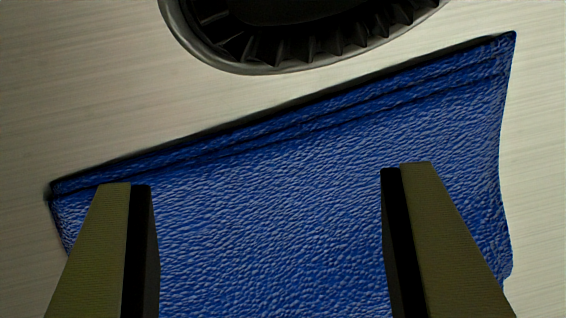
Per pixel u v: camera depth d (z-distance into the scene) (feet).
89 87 1.478
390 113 1.652
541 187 1.966
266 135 1.623
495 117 1.735
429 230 0.464
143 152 1.600
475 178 1.830
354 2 1.056
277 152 1.641
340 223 1.812
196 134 1.605
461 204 1.856
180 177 1.621
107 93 1.496
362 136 1.672
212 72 1.525
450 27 1.598
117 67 1.467
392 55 1.606
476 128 1.740
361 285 1.879
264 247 1.789
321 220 1.794
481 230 1.883
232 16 1.031
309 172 1.698
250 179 1.670
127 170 1.600
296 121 1.627
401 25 1.078
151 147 1.598
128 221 0.484
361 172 1.736
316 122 1.628
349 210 1.797
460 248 0.455
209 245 1.746
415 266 0.454
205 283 1.790
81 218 1.633
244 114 1.604
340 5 1.055
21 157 1.536
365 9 1.050
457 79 1.654
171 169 1.610
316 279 1.857
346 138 1.664
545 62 1.718
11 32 1.374
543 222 2.052
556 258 2.161
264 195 1.707
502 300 0.431
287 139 1.633
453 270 0.445
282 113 1.619
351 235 1.834
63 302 0.443
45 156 1.548
